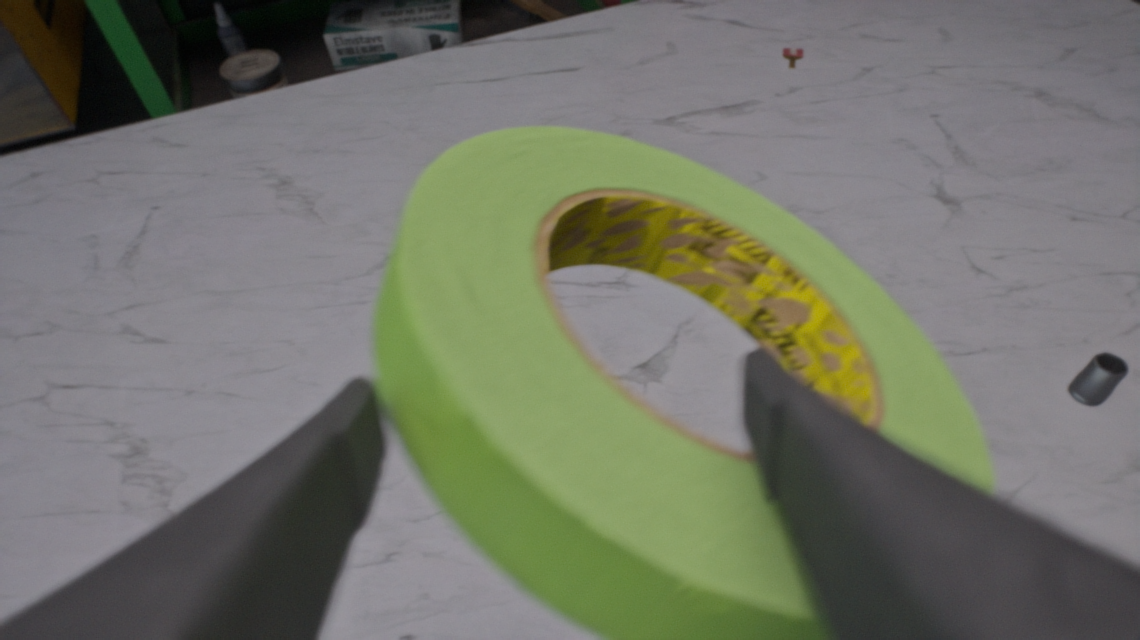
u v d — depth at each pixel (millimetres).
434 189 139
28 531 521
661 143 789
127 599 66
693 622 102
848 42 909
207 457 554
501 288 125
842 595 79
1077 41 884
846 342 164
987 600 58
